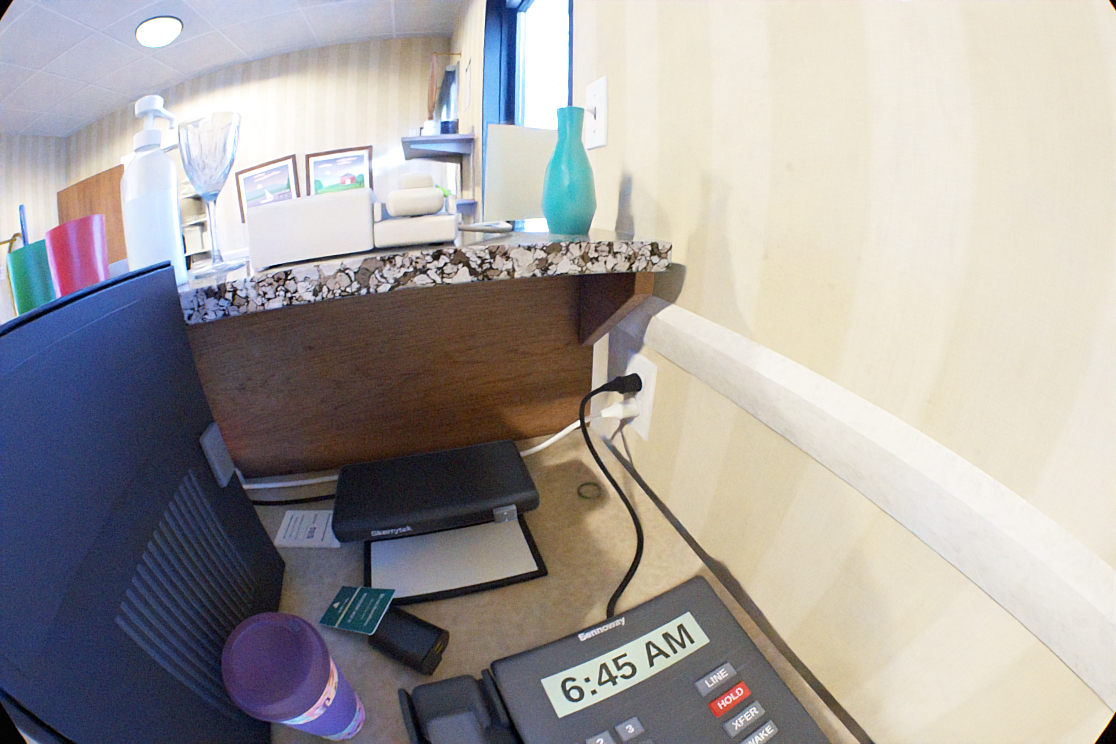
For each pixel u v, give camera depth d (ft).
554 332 1.785
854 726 0.577
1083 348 0.218
